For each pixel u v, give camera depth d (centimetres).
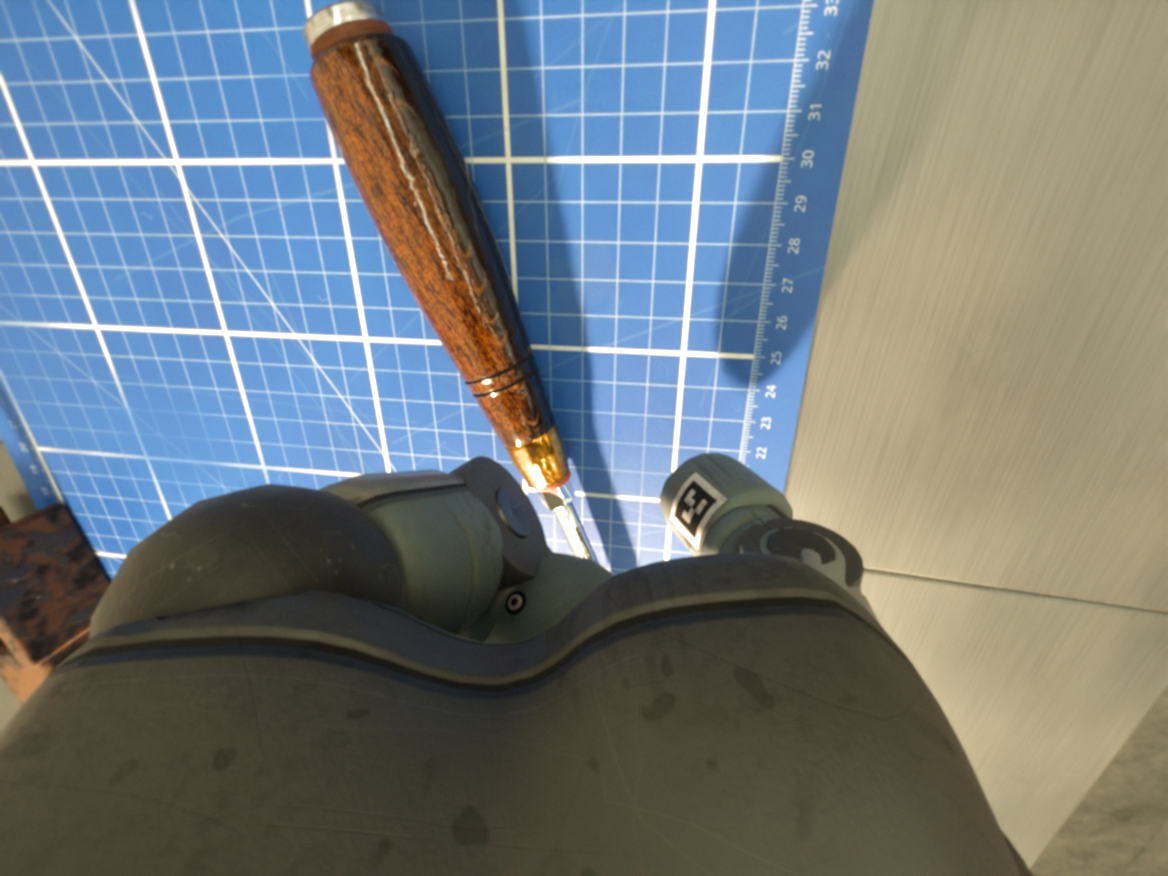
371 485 5.7
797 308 13.5
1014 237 12.4
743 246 13.1
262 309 15.9
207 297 16.0
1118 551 15.1
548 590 7.7
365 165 11.2
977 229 12.4
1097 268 12.4
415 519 5.8
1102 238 12.1
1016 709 18.0
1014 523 15.3
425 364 15.8
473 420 16.3
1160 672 16.5
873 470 15.3
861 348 13.9
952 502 15.3
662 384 14.9
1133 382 13.3
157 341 16.9
